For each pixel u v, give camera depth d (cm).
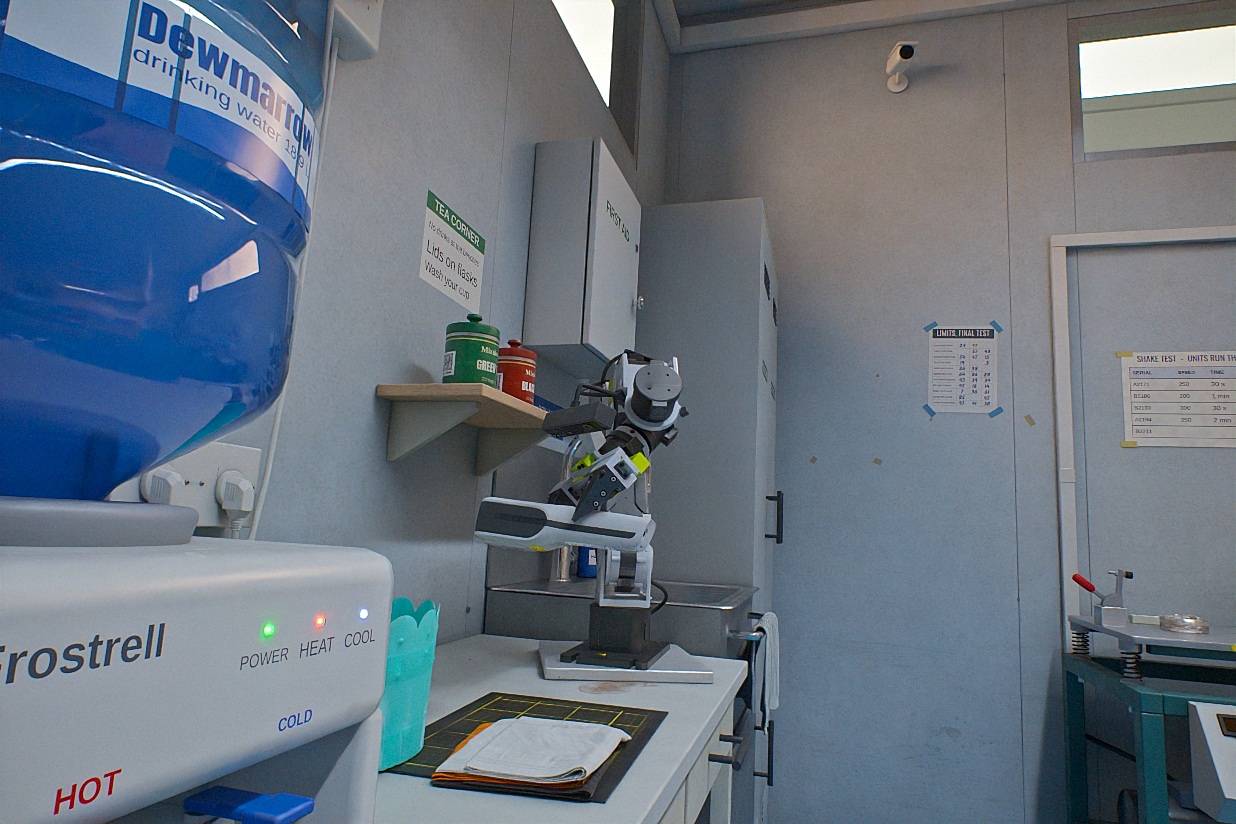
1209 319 229.8
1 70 30.6
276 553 40.1
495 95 144.3
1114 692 180.8
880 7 269.7
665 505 190.3
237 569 36.0
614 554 110.6
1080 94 250.9
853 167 268.5
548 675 100.9
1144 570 224.5
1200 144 238.3
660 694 95.7
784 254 270.8
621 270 175.7
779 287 269.4
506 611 139.5
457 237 129.6
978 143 257.4
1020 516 236.1
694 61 292.9
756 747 193.0
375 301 107.0
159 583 31.6
